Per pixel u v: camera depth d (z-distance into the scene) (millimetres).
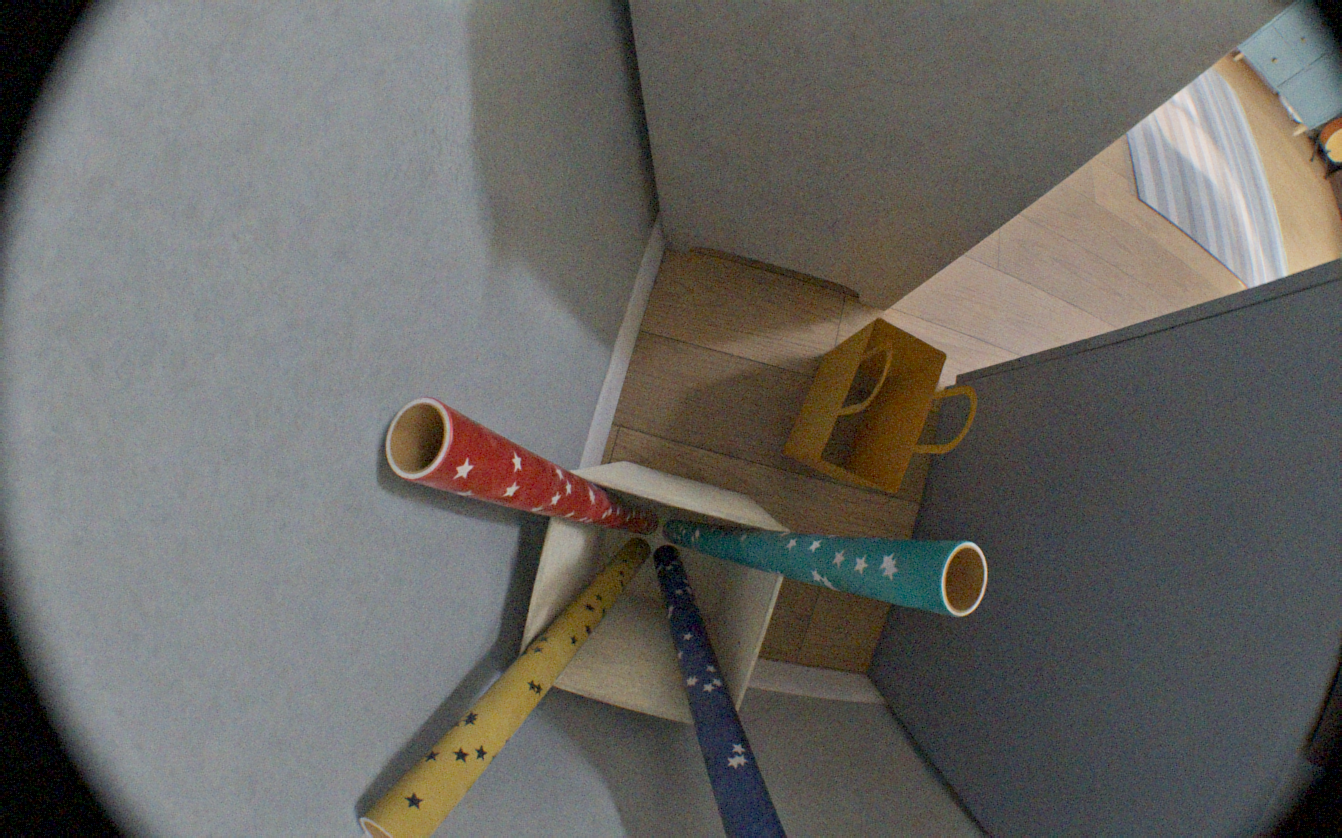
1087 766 235
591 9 266
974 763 377
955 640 529
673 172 552
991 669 433
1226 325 232
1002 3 191
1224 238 868
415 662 274
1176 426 280
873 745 511
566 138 322
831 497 777
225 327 101
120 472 65
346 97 119
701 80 370
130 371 66
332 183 131
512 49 206
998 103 280
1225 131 942
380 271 178
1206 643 183
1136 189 872
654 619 667
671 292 814
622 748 423
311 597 162
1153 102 193
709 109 412
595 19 279
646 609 700
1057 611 369
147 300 68
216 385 102
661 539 760
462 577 345
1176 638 213
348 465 185
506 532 434
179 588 86
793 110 381
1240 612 163
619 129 427
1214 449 231
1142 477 310
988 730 386
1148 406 320
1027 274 831
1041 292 827
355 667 199
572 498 359
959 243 510
